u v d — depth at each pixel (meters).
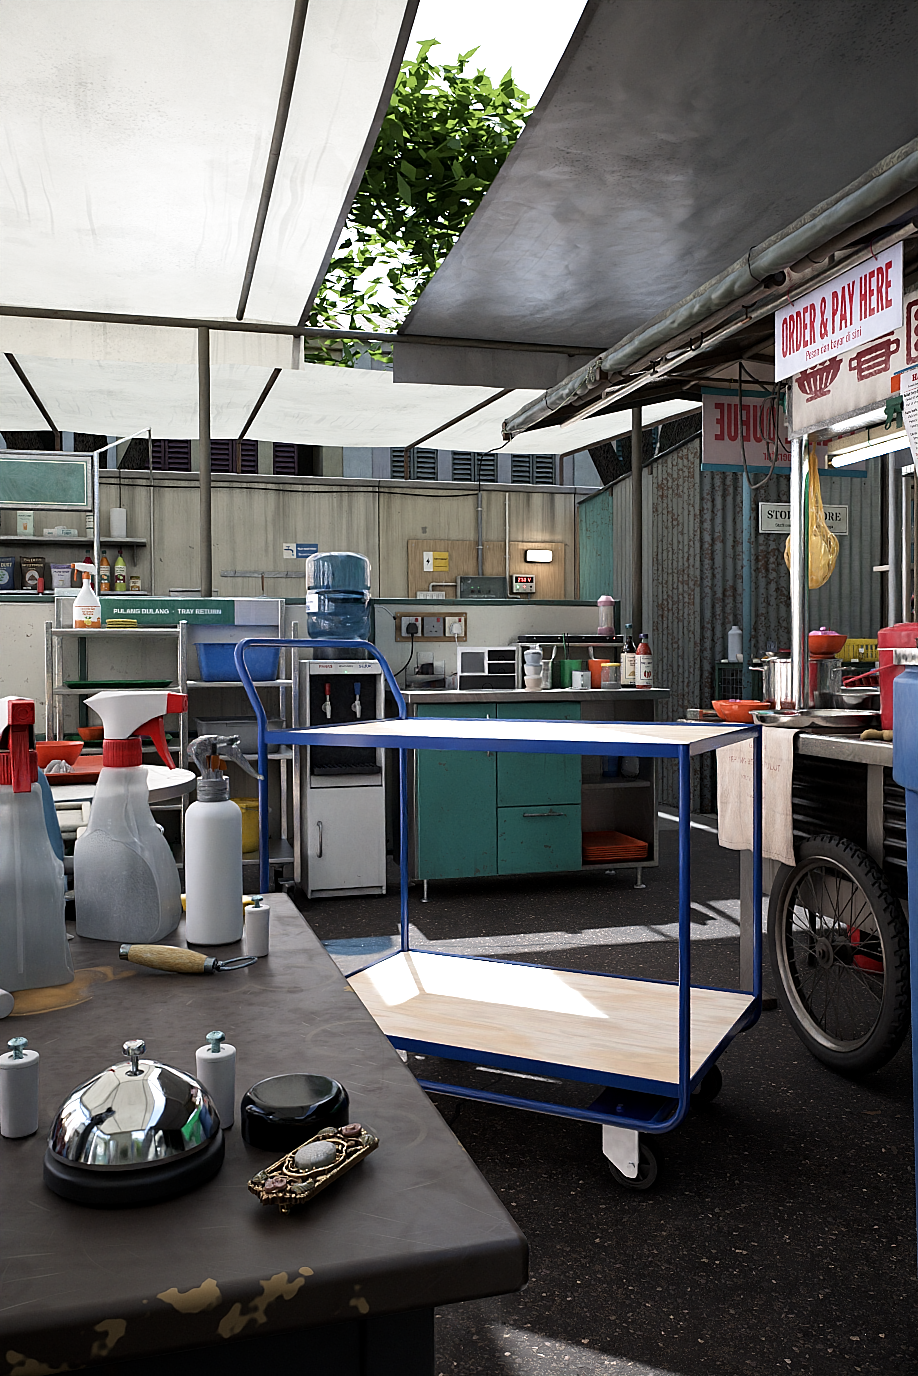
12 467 5.628
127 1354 0.429
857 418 2.879
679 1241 1.886
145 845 0.983
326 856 4.523
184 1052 0.704
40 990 0.836
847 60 3.011
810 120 3.258
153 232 3.877
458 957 2.820
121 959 0.887
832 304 2.241
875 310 2.107
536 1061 2.077
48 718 4.072
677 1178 2.115
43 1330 0.420
